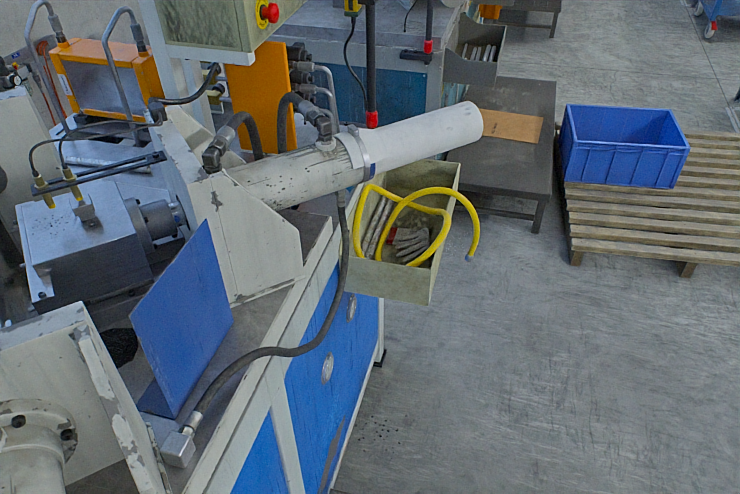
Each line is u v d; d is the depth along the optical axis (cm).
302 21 240.5
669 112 292.9
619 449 191.8
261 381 94.9
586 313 238.3
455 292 248.5
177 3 113.1
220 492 85.7
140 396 86.6
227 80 141.5
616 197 278.7
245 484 98.0
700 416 201.1
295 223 118.4
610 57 438.2
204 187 84.0
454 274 257.2
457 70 234.8
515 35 475.6
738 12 450.7
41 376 63.8
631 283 251.6
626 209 271.1
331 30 235.0
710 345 225.0
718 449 191.7
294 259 102.1
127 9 139.0
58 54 150.7
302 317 111.4
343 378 162.3
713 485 182.4
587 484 182.8
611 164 277.8
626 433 196.3
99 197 95.4
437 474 185.6
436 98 241.0
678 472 185.7
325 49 239.8
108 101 156.6
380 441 194.7
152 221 95.3
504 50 452.0
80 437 72.3
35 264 83.0
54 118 266.4
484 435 196.1
